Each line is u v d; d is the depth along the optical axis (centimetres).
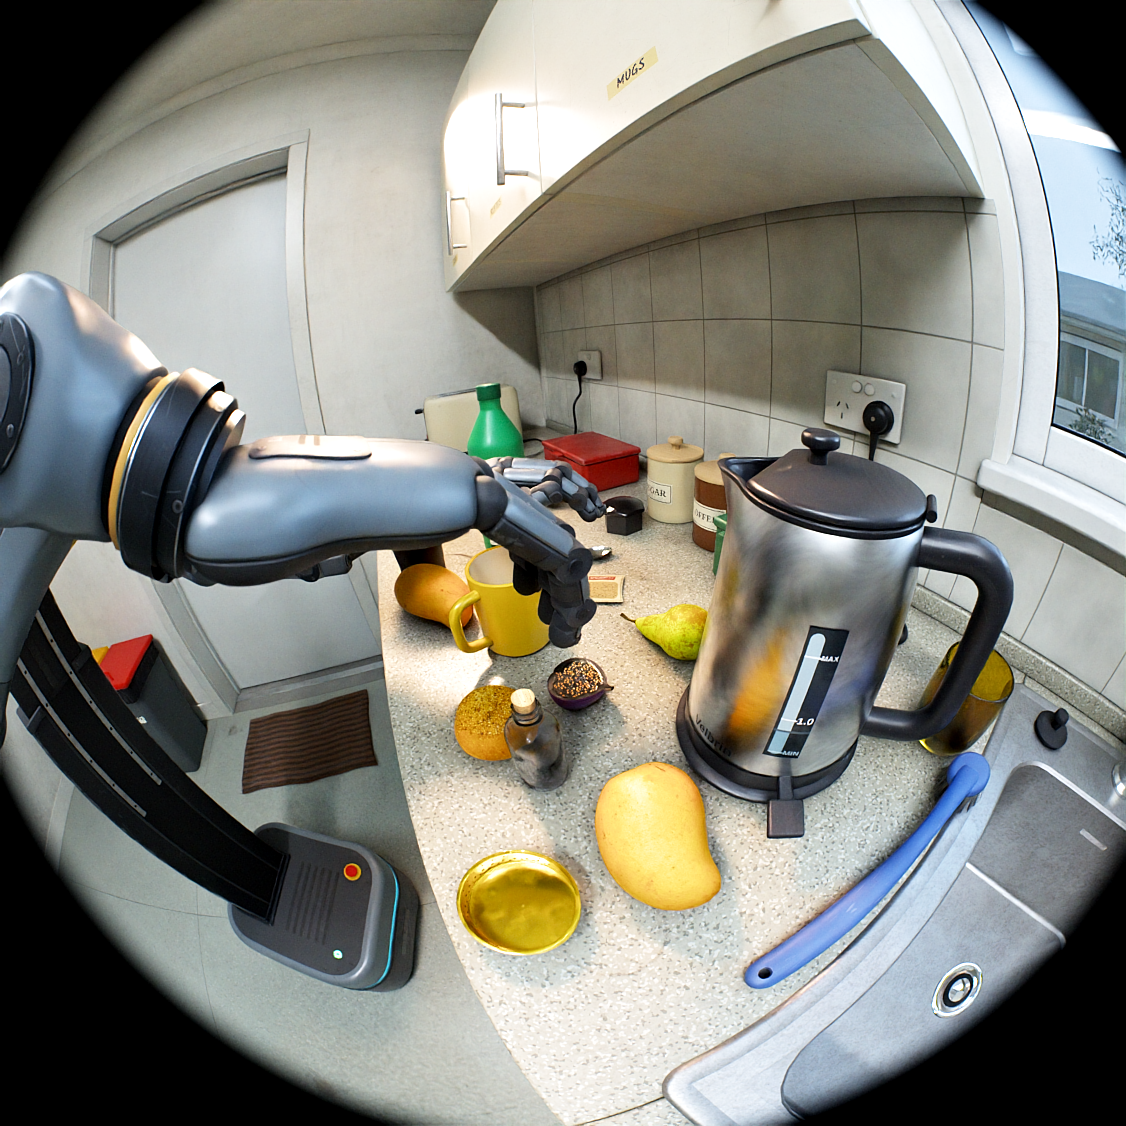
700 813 19.7
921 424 34.8
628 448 81.7
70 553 58.9
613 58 19.7
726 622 22.5
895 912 10.8
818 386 47.1
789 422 53.5
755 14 8.5
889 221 28.4
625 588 50.9
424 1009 34.6
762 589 19.4
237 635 124.3
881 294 33.9
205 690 106.1
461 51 70.2
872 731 21.0
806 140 20.6
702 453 63.4
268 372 104.4
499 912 16.5
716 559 50.1
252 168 63.7
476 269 81.1
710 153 27.2
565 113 29.2
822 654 17.6
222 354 92.4
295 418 115.3
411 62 65.6
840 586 16.5
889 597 16.1
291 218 76.6
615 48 18.8
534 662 39.8
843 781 22.6
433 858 20.0
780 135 21.0
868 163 21.1
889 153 17.7
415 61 66.0
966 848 12.2
